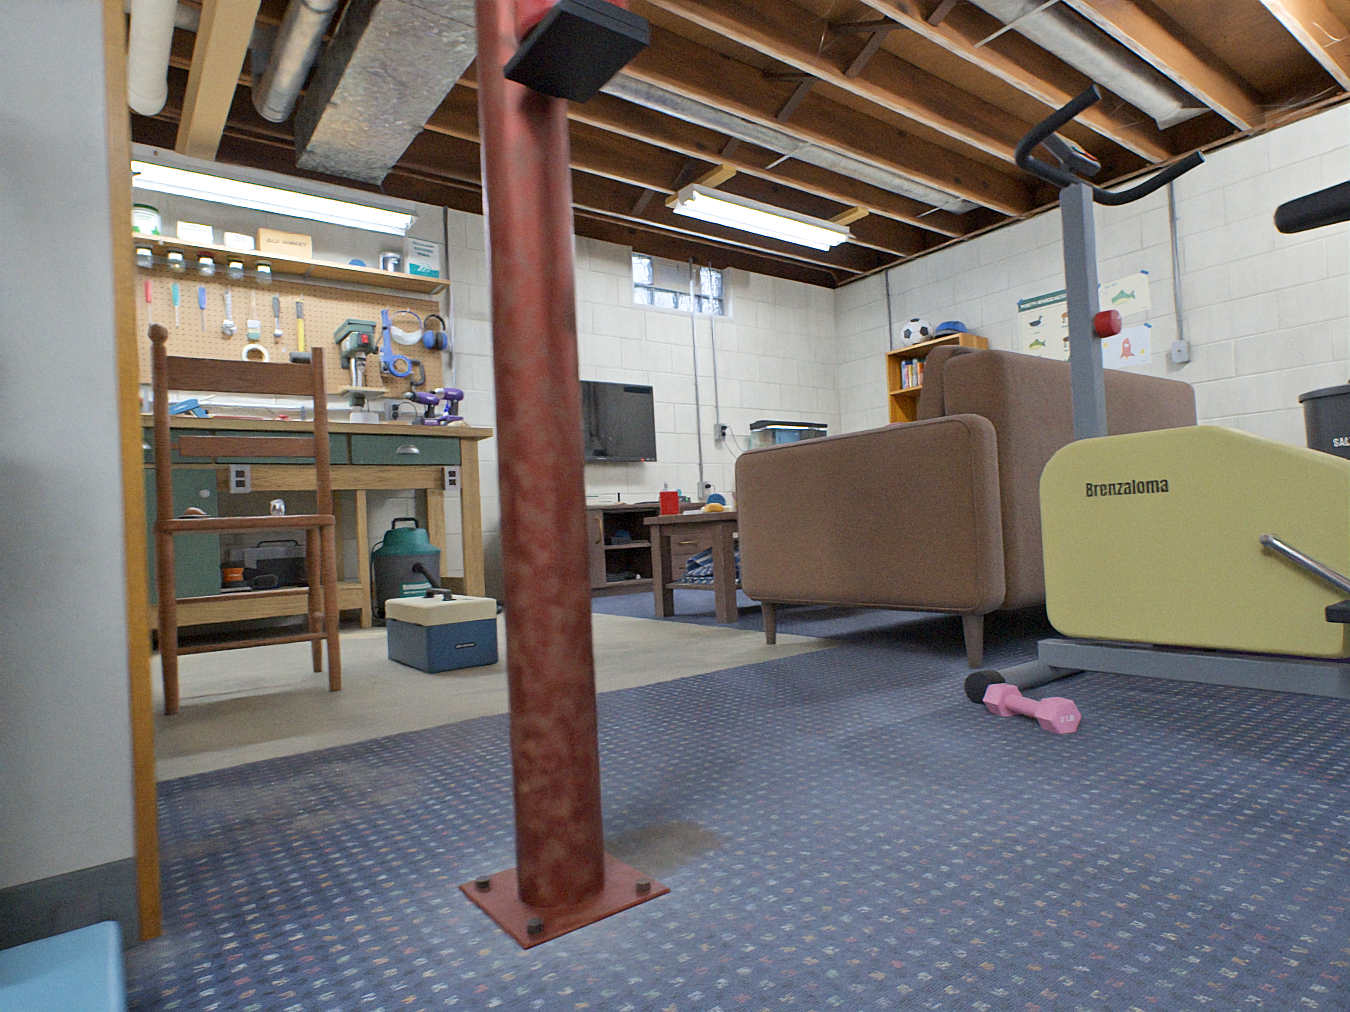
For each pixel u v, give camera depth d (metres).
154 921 0.743
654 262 5.223
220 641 3.211
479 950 0.688
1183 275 4.219
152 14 2.437
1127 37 3.067
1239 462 1.300
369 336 3.652
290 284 3.783
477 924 0.734
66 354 0.726
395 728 1.544
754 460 2.314
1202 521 1.346
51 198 0.725
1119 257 4.475
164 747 1.490
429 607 2.160
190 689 2.112
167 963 0.694
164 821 1.065
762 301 5.720
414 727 1.544
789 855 0.850
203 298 3.531
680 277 5.363
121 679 0.739
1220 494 1.323
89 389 0.735
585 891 0.761
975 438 1.756
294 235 3.651
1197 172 4.150
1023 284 4.942
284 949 0.708
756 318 5.677
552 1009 0.597
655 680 1.894
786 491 2.203
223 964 0.687
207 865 0.907
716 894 0.769
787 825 0.934
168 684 1.784
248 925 0.756
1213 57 3.604
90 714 0.724
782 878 0.796
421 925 0.738
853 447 2.011
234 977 0.666
